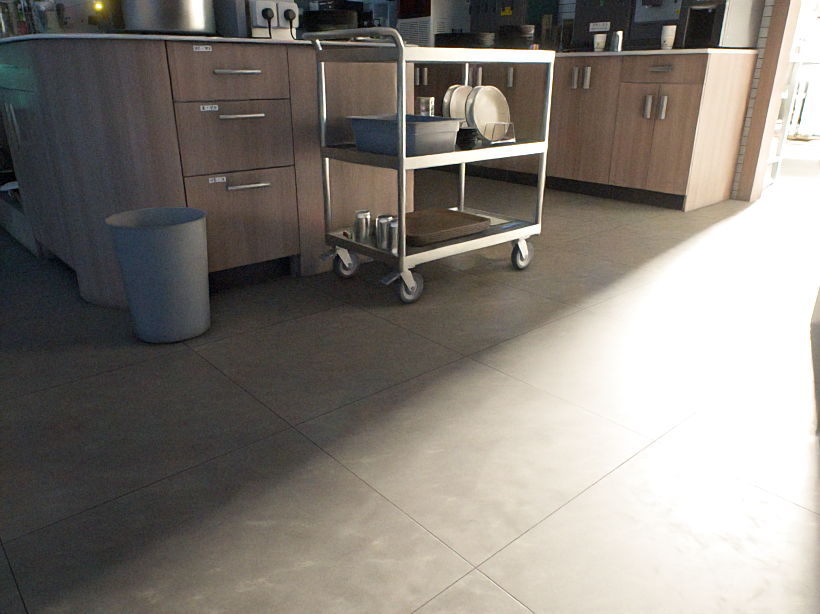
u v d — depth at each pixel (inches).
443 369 70.17
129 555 43.43
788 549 43.97
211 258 90.29
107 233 84.33
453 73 190.72
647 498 49.09
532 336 78.84
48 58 77.93
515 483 50.83
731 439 56.92
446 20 203.02
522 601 39.60
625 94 150.79
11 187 126.84
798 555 43.44
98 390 65.72
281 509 47.87
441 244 93.29
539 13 180.64
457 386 66.39
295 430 58.33
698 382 67.24
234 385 66.68
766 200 160.01
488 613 38.73
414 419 60.13
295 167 95.26
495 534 45.27
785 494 49.62
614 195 161.83
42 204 98.06
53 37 75.49
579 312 86.63
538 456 54.37
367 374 69.03
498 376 68.55
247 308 88.23
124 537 45.10
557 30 173.28
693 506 48.21
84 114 78.89
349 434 57.67
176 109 81.52
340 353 74.17
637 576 41.57
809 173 200.59
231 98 85.89
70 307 88.68
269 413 61.23
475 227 97.03
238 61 85.15
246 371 69.77
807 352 74.37
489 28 187.04
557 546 44.14
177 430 58.39
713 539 44.86
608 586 40.76
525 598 39.83
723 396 64.38
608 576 41.56
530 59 90.62
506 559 42.97
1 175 136.21
